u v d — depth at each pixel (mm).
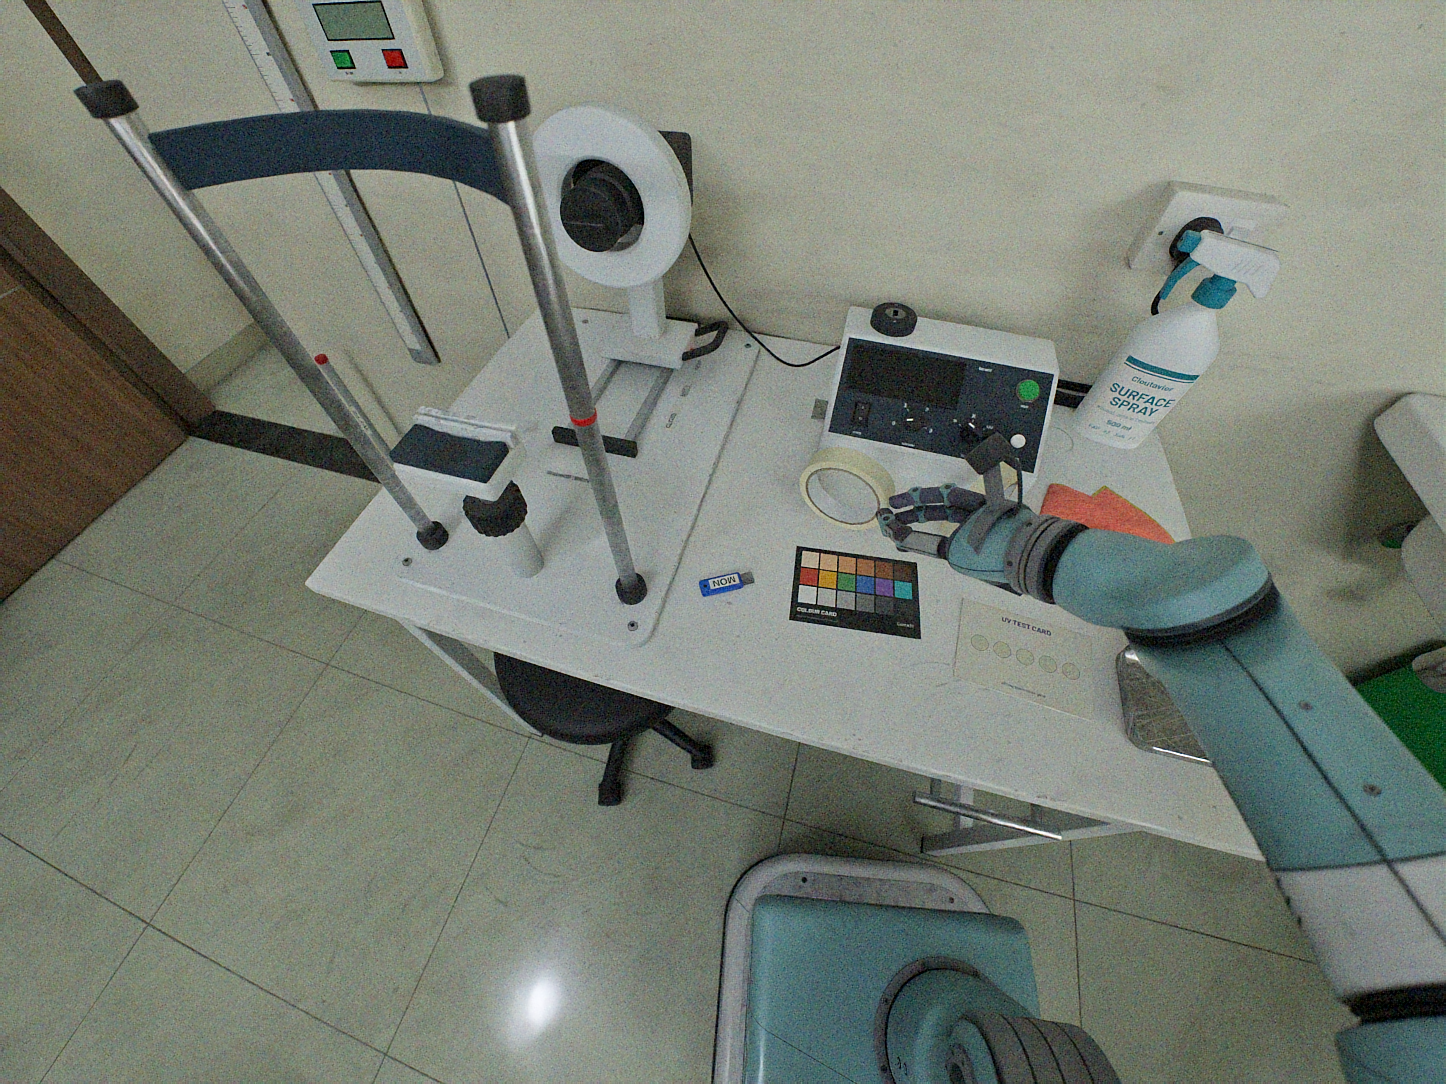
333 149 263
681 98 579
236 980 892
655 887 990
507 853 1027
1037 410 561
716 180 644
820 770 1116
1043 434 560
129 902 962
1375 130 425
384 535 579
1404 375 571
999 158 538
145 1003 867
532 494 595
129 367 1595
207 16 631
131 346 1590
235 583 1420
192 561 1467
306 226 880
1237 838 383
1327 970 156
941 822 1047
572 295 851
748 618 512
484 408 704
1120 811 399
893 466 610
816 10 484
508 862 1017
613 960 920
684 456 626
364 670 1264
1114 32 433
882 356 592
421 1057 833
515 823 1061
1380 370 576
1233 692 211
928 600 519
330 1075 817
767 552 557
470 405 709
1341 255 504
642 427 654
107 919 943
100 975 890
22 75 1289
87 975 889
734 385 703
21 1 1248
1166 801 402
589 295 842
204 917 950
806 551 555
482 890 987
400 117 240
